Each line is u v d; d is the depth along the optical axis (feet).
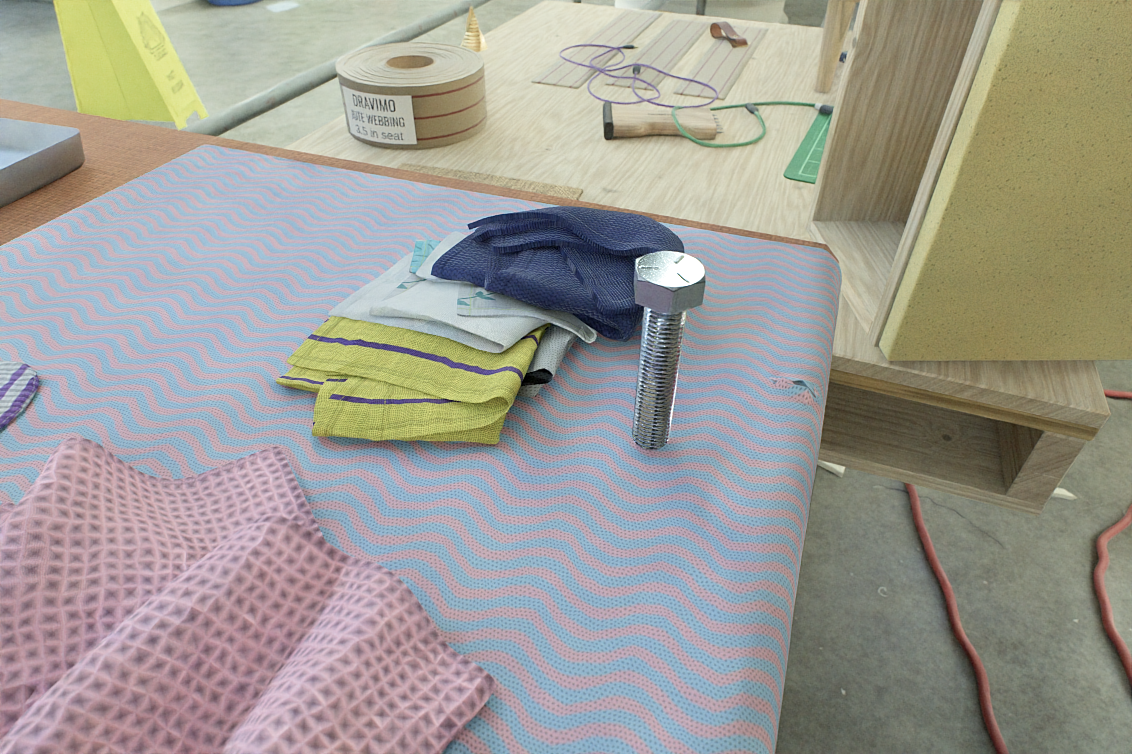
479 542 1.041
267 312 1.484
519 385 1.219
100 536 0.909
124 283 1.563
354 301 1.474
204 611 0.825
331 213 1.827
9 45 12.978
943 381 2.132
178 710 0.784
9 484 1.116
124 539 0.923
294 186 1.946
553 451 1.185
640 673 0.890
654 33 5.037
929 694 3.866
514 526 1.064
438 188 1.947
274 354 1.376
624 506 1.096
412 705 0.803
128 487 1.015
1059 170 1.783
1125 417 5.599
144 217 1.799
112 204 1.852
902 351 2.141
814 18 15.194
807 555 4.557
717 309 1.512
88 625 0.838
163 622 0.805
